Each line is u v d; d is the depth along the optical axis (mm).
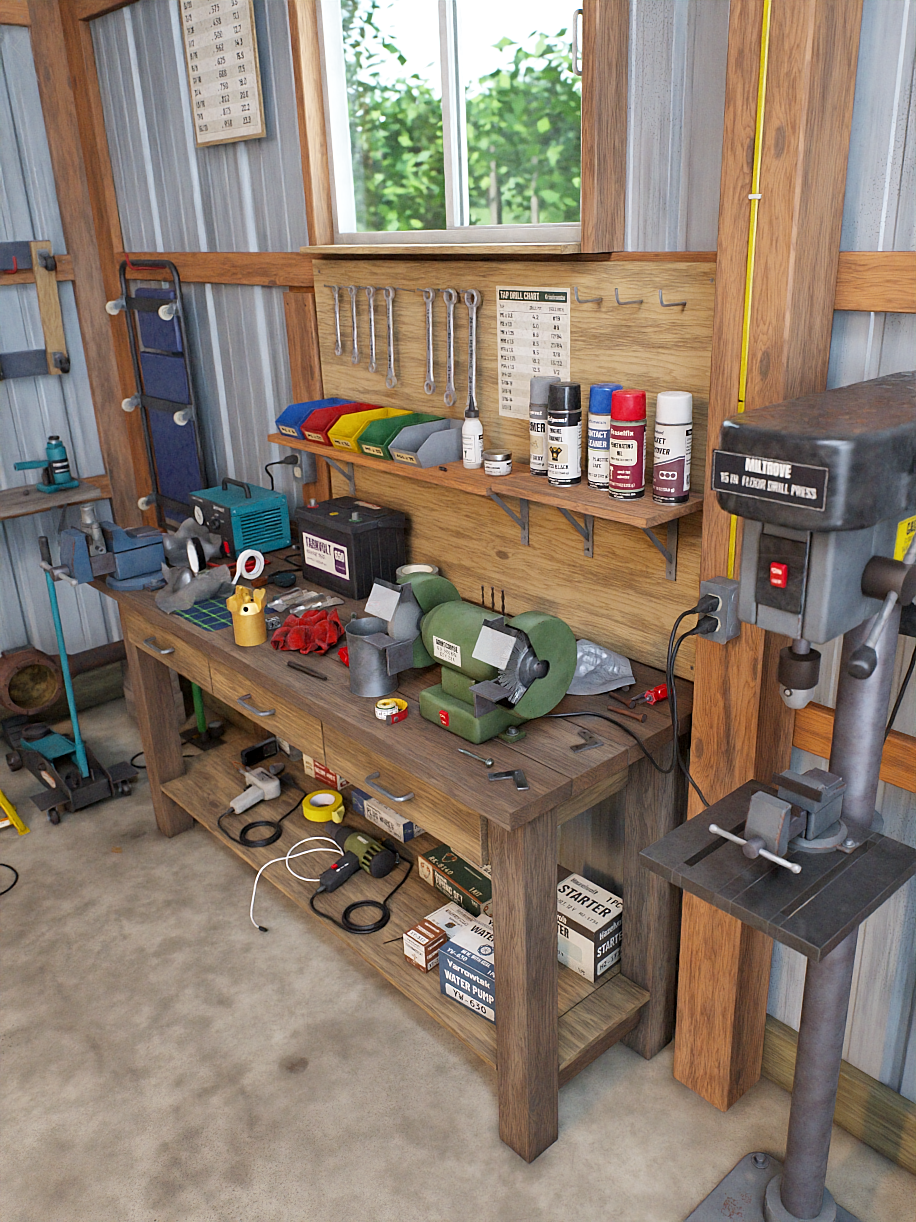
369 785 1971
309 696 2035
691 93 1757
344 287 2471
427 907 2483
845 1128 2066
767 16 1415
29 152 3420
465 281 2206
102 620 4020
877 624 1140
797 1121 1726
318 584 2652
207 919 2778
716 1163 2013
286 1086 2230
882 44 1483
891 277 1528
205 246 3137
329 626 2246
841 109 1478
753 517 1150
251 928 2736
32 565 3776
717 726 1848
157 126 3136
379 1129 2116
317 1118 2147
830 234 1543
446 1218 1922
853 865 1359
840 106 1475
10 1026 2428
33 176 3448
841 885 1320
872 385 1354
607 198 1861
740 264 1558
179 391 3288
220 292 3117
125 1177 2029
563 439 1927
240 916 2785
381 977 2541
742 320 1582
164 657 2710
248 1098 2203
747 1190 1906
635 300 1854
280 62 2576
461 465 2230
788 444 1089
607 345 1956
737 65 1475
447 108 2145
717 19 1664
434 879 2545
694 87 1729
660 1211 1920
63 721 3936
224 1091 2223
